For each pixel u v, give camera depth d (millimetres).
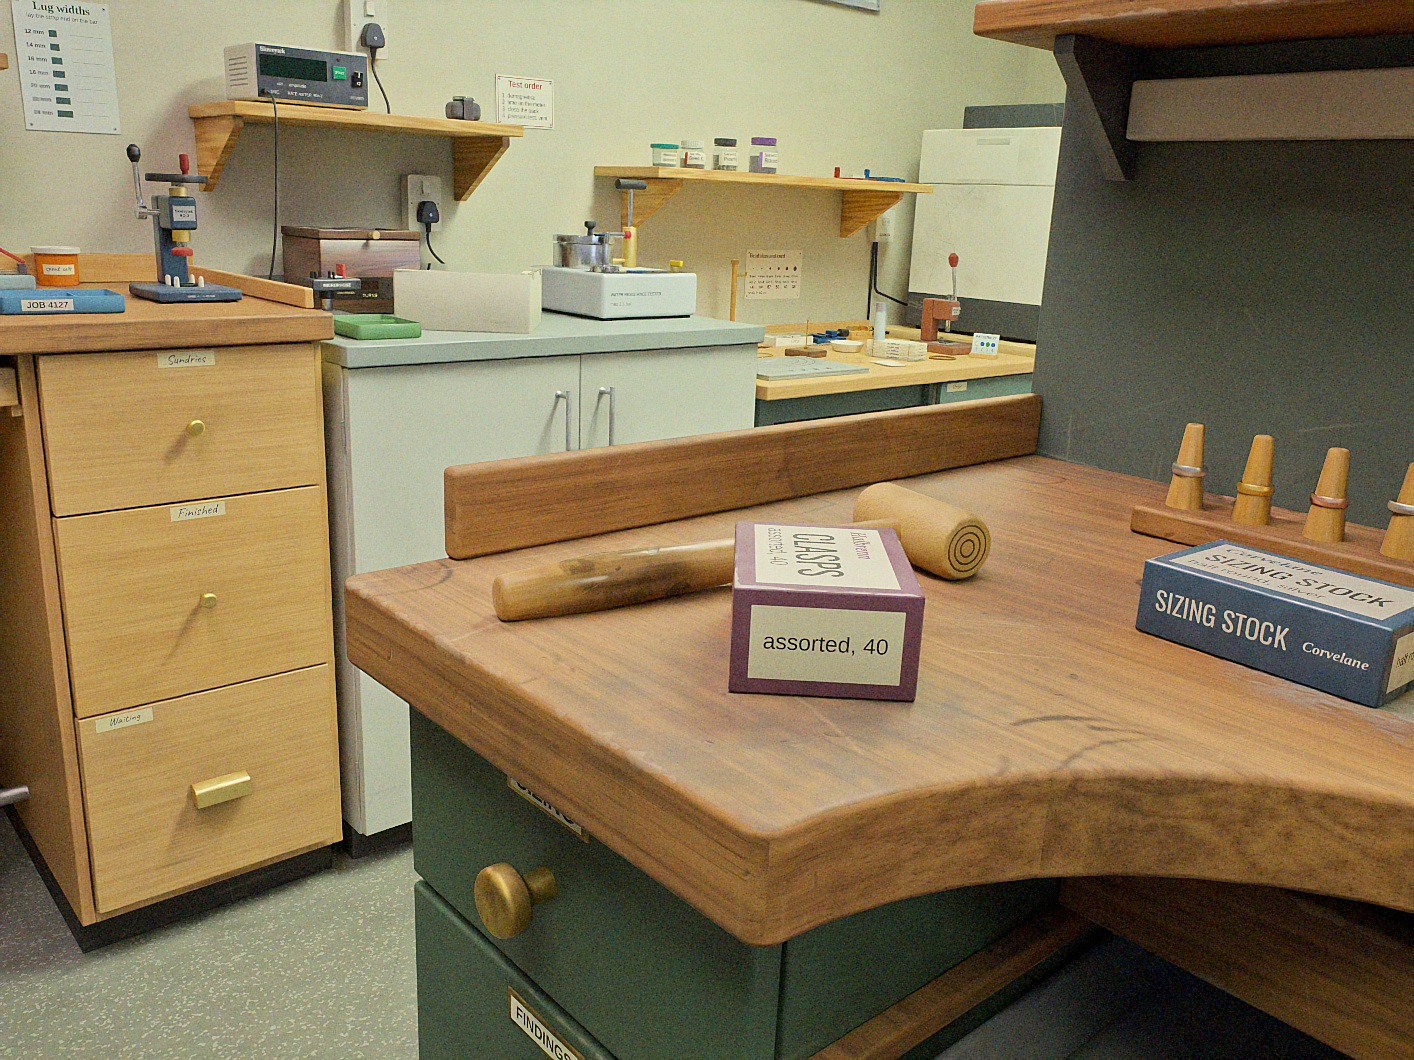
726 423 2294
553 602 535
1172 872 428
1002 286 3134
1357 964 460
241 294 1800
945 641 533
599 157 2693
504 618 531
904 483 838
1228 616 519
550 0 2521
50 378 1494
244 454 1681
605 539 669
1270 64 781
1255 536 674
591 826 438
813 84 3078
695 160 2654
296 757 1846
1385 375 755
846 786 395
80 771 1659
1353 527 769
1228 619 519
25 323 1452
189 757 1730
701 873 390
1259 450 684
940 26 3348
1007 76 3598
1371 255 751
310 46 2213
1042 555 675
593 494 665
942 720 450
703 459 715
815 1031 460
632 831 418
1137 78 836
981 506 782
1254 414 822
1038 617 570
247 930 1826
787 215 3124
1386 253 745
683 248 2917
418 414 1849
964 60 3450
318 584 1803
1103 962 604
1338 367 776
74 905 1729
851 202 3221
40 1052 1554
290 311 1705
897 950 486
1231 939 499
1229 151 809
